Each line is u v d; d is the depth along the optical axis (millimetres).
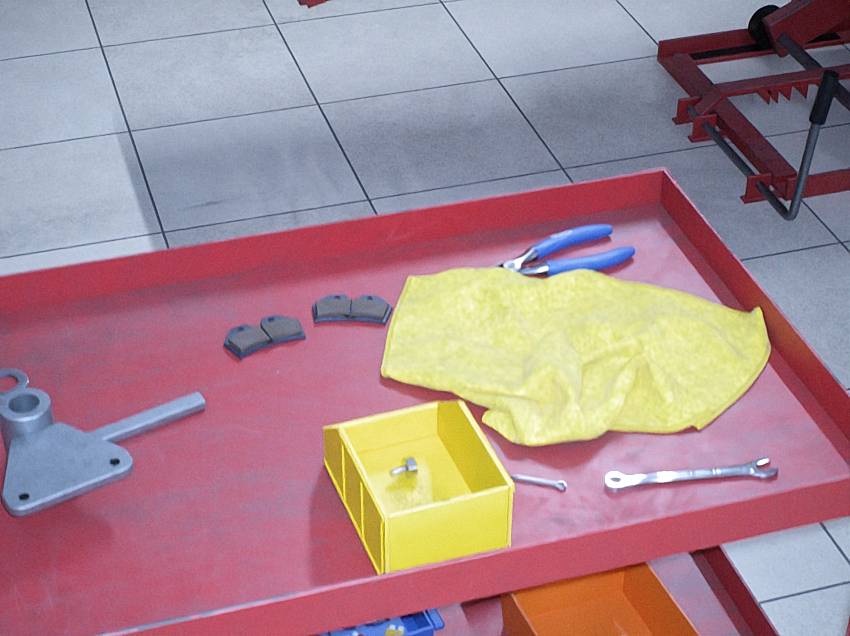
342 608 1277
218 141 3507
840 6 3764
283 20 3973
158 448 1454
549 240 1696
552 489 1412
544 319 1603
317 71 3763
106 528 1372
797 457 1446
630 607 1762
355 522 1370
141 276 1642
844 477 1365
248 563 1339
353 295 1642
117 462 1372
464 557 1288
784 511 1366
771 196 3253
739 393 1513
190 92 3681
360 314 1604
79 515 1385
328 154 3465
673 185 1739
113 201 3314
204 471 1430
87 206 3299
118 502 1398
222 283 1658
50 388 1522
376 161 3442
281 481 1419
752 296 1602
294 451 1451
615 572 1765
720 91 3497
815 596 2439
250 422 1483
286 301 1633
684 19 3982
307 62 3798
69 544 1357
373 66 3783
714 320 1605
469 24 3957
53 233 3220
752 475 1423
